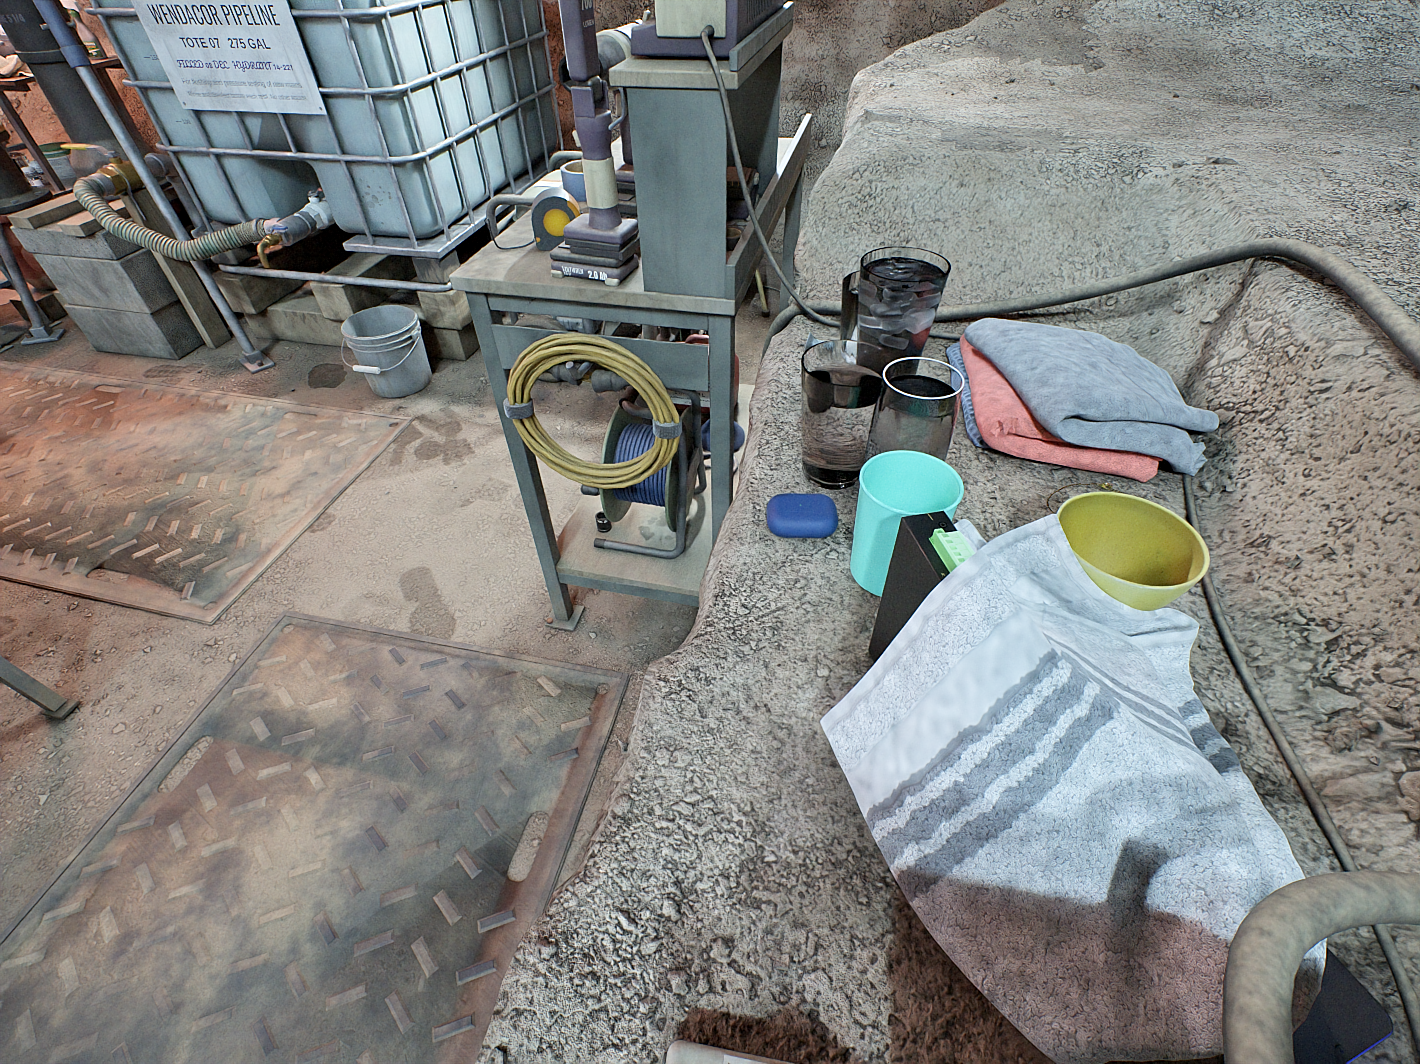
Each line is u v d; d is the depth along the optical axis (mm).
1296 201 764
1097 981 315
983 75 1337
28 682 1412
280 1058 1017
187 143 2195
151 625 1642
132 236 2160
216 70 1980
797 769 439
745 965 359
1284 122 1044
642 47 809
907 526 404
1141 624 489
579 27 791
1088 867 330
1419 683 403
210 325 2618
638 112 810
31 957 1118
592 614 1638
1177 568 496
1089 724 344
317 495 1982
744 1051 332
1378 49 1290
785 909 378
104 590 1723
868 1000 347
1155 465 628
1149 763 339
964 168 921
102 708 1474
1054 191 897
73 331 2793
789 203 1607
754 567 570
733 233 1096
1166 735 379
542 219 1049
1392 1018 336
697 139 815
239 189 2266
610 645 1570
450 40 2159
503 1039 335
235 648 1585
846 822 413
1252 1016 205
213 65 1972
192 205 2477
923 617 366
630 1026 341
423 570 1757
